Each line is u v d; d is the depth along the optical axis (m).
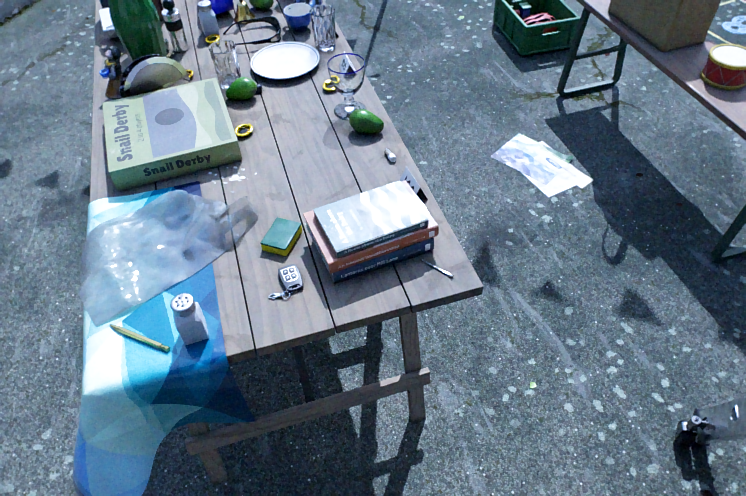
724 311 1.961
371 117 1.441
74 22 3.533
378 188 1.212
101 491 1.092
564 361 1.859
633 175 2.427
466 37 3.231
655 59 2.155
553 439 1.690
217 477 1.630
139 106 1.491
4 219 2.400
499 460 1.656
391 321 1.987
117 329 1.095
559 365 1.850
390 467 1.655
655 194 2.347
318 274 1.187
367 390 1.591
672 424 1.706
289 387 1.836
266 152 1.444
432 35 3.260
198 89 1.532
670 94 2.798
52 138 2.758
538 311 1.991
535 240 2.207
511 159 2.524
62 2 3.723
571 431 1.704
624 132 2.619
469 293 1.143
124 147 1.379
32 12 3.645
